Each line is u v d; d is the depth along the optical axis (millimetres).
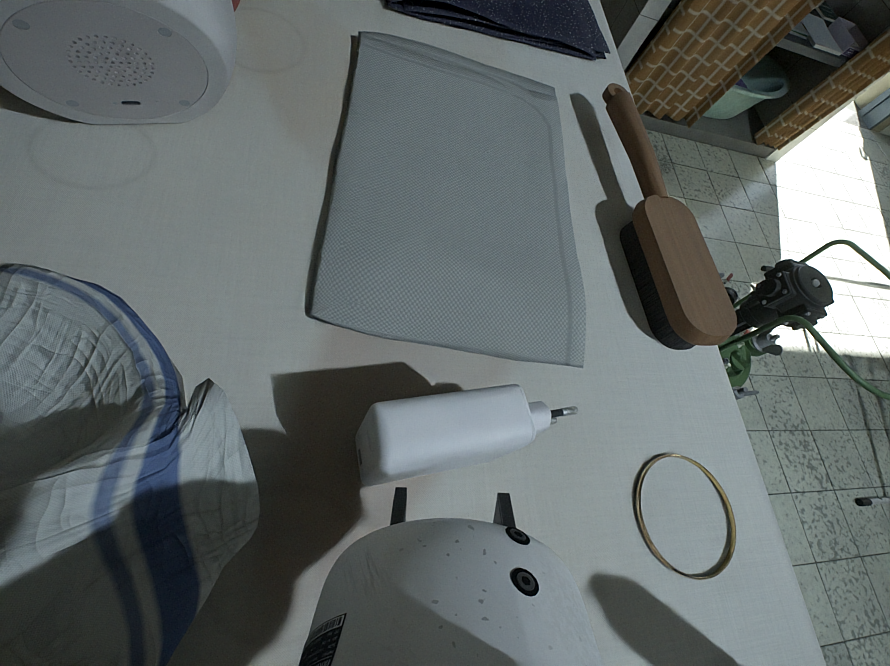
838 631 1220
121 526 141
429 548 111
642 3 1486
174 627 144
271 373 217
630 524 242
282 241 248
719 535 256
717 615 236
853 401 1632
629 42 1581
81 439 162
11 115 231
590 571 225
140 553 149
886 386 1728
